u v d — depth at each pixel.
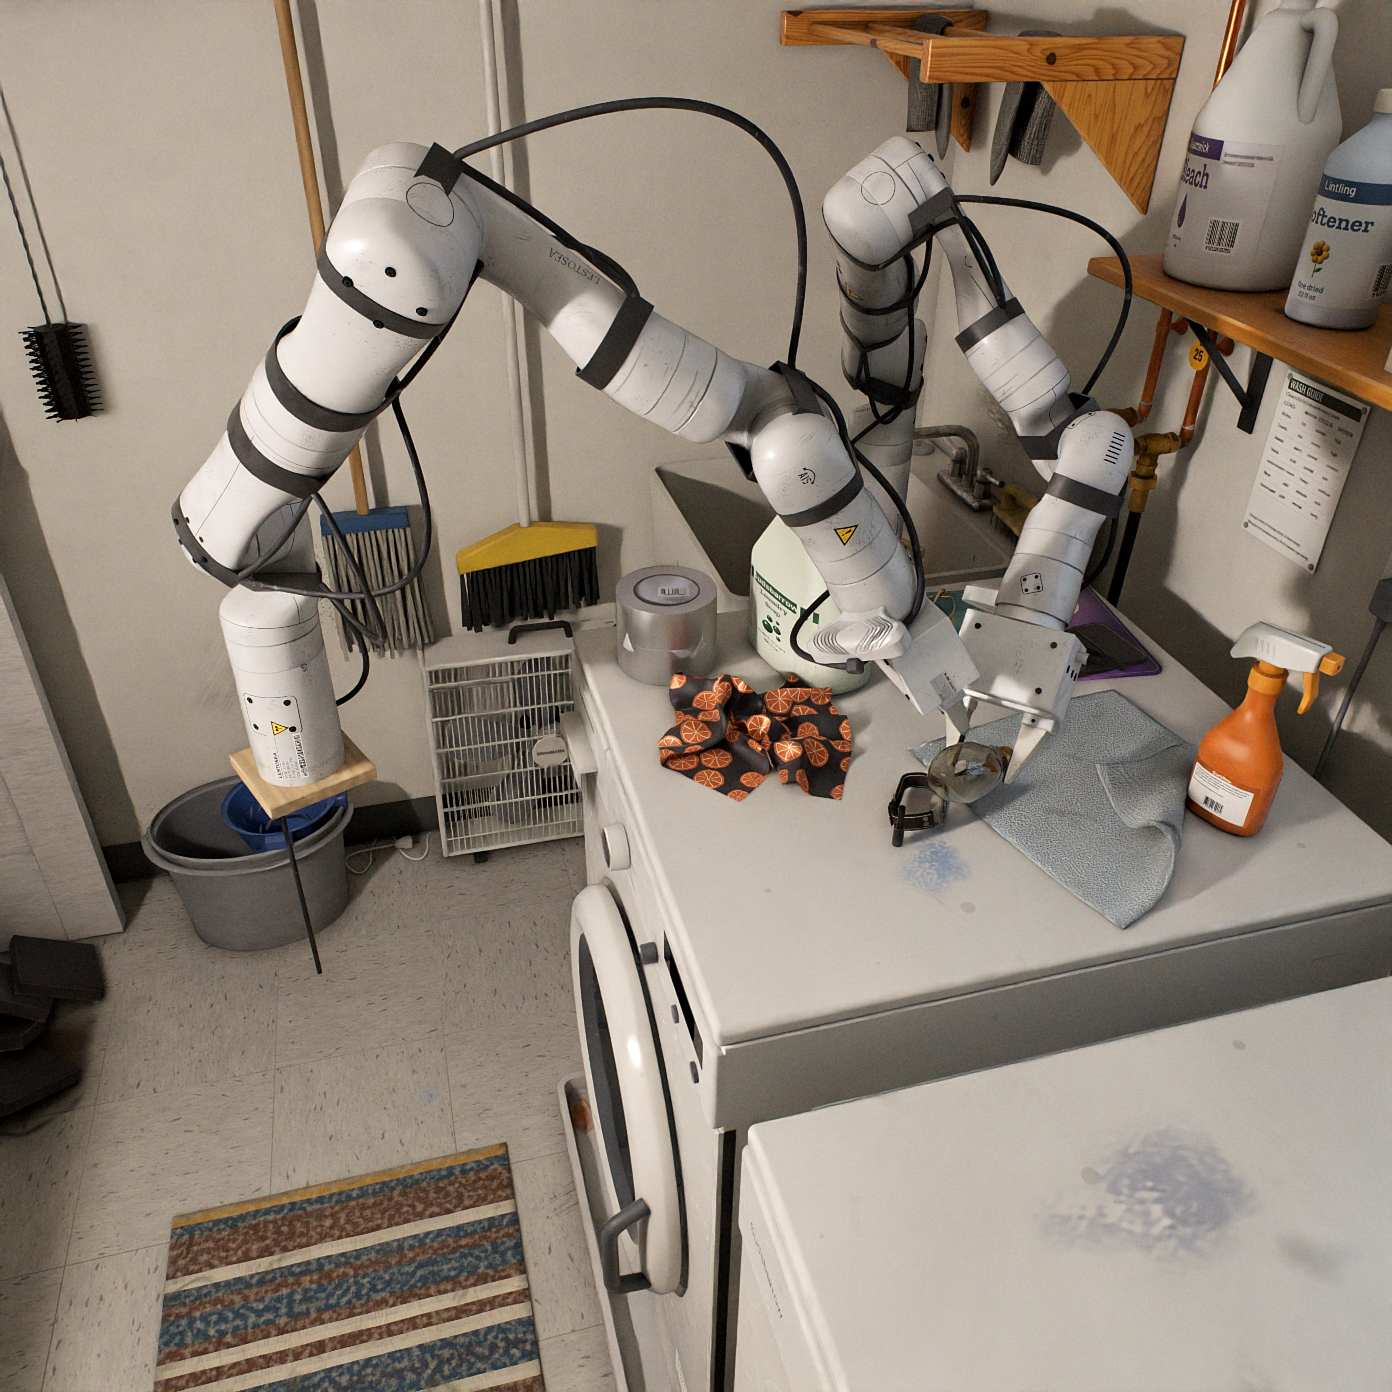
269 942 2.354
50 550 2.110
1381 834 1.398
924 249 2.245
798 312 0.839
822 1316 0.777
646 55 1.934
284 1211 1.879
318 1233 1.849
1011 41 1.475
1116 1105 0.918
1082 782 1.250
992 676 1.114
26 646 2.044
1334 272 1.159
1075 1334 0.768
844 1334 0.767
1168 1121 0.907
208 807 2.404
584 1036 1.691
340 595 1.049
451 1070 2.120
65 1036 2.174
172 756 2.401
